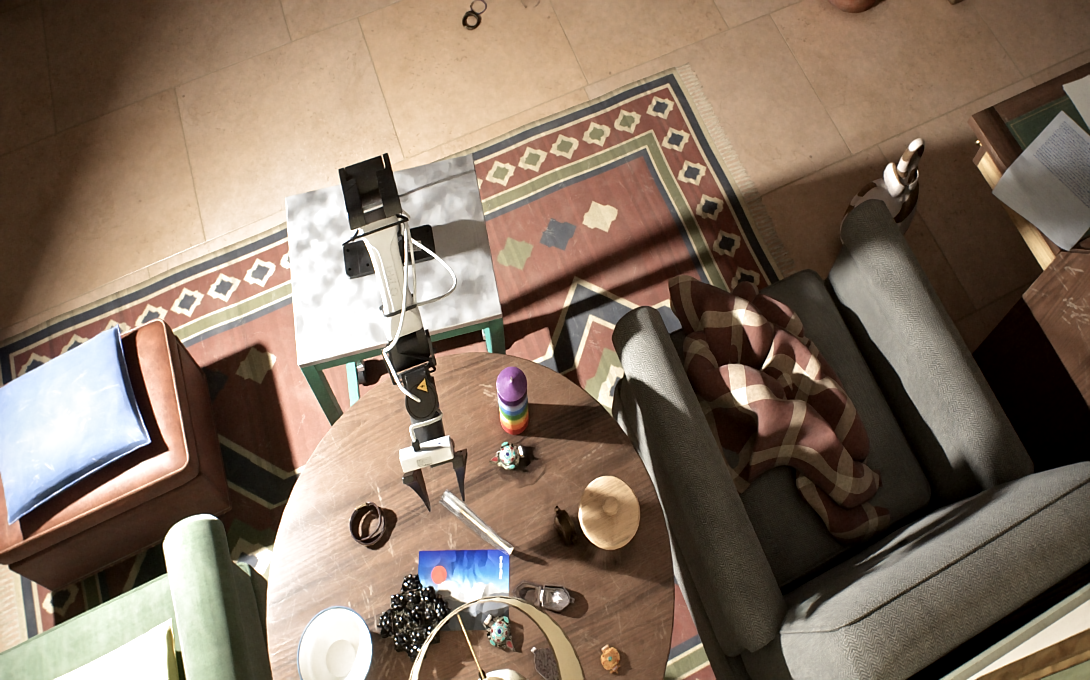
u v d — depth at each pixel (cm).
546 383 169.8
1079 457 193.3
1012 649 128.3
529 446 164.5
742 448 193.3
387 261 135.8
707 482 170.4
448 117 288.7
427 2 309.3
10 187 276.1
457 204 181.1
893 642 130.4
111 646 174.4
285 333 255.6
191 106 289.7
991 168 197.1
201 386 231.8
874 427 195.8
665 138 285.7
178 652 174.6
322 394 178.3
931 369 184.2
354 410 167.0
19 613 222.1
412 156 282.4
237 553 229.5
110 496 195.2
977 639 190.7
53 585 212.8
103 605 179.8
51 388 192.0
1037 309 193.0
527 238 269.6
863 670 129.9
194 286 261.5
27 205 273.4
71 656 173.5
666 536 158.0
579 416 167.1
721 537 166.4
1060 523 137.7
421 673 148.0
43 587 224.9
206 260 265.2
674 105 291.2
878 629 130.9
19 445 187.2
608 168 280.5
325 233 177.9
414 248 175.5
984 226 274.5
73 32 302.8
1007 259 269.7
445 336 172.7
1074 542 137.1
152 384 205.2
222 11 307.0
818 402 188.3
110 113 288.3
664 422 176.7
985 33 307.6
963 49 304.3
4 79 294.1
